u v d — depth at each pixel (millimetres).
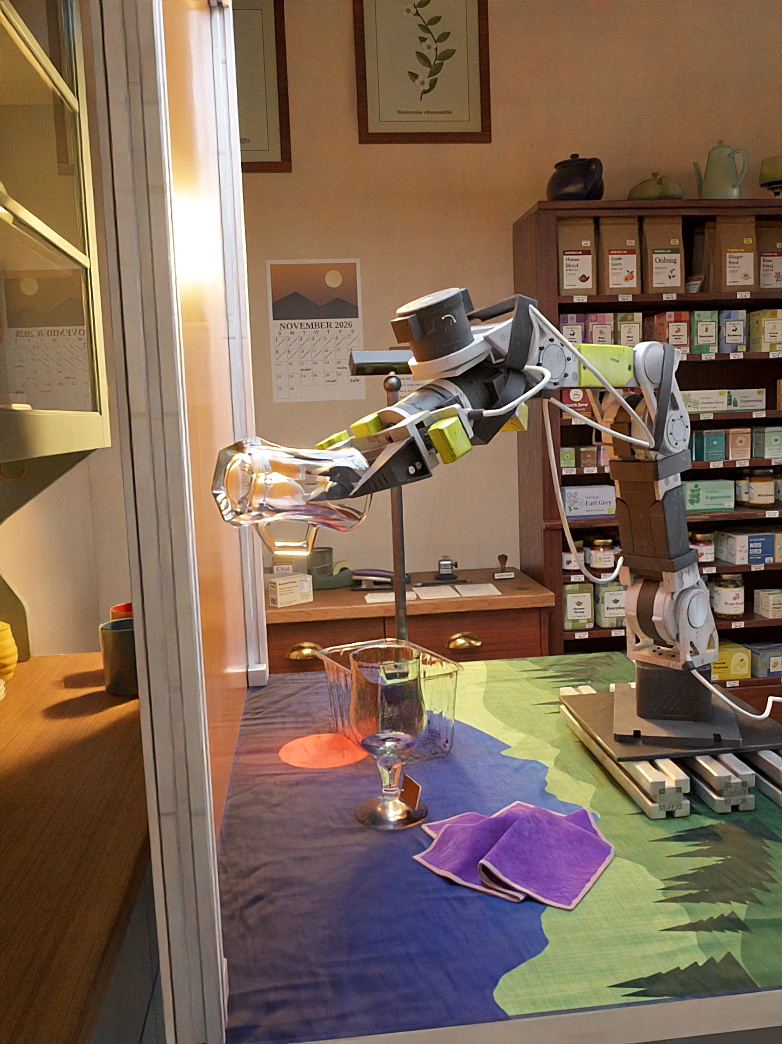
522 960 645
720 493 2585
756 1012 601
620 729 950
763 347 2572
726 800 863
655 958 641
